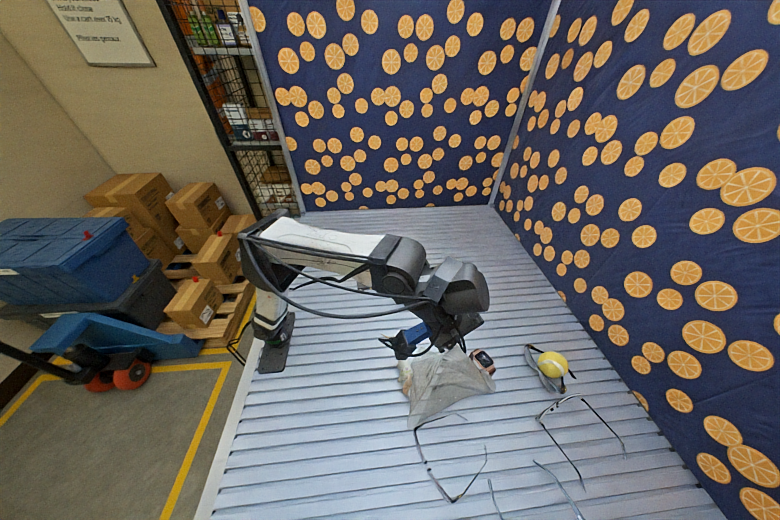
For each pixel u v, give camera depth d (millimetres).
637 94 585
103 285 1256
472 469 527
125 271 1367
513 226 1133
